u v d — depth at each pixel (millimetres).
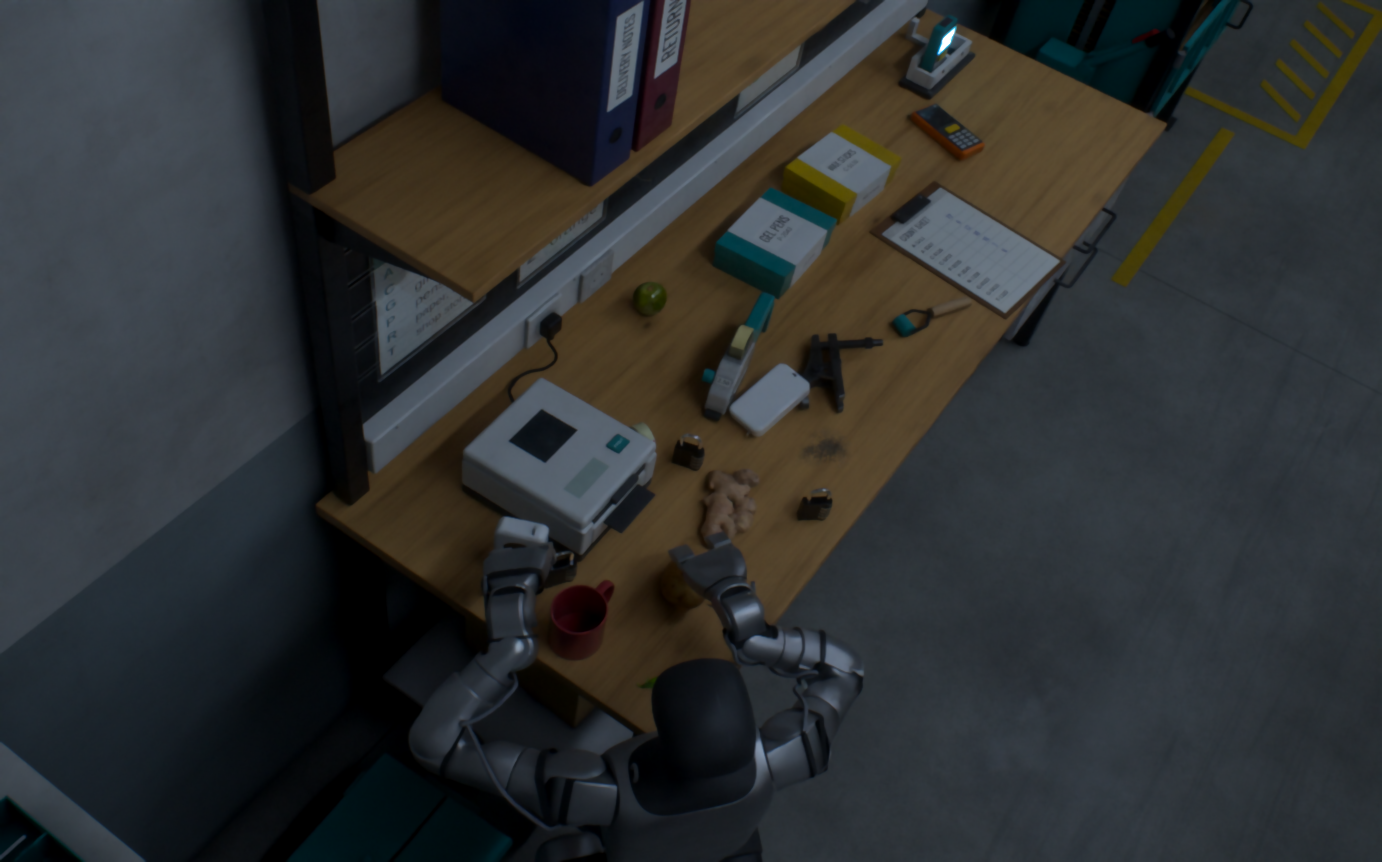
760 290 2558
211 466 1816
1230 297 4020
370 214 1551
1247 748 3000
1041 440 3523
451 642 2650
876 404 2410
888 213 2767
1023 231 2793
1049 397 3631
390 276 1843
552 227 1582
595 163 1609
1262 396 3758
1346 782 2980
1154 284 4007
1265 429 3673
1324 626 3257
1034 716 2973
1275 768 2977
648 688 1970
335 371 1828
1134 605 3214
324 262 1658
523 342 2283
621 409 2314
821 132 2913
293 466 2005
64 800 1543
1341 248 4260
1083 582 3237
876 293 2602
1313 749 3024
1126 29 3641
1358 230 4336
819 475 2282
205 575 1963
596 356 2386
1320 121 4722
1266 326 3957
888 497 3321
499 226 1569
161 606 1906
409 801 2426
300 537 2151
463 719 1694
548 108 1590
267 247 1651
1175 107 4506
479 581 2047
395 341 1957
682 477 2236
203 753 2289
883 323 2550
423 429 2137
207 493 1844
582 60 1503
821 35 2785
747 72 1844
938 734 2908
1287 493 3528
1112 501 3420
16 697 1727
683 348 2430
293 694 2475
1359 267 4209
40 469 1520
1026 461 3467
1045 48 3702
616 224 2414
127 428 1614
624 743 1706
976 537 3279
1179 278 4043
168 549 1839
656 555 2126
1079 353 3762
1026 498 3384
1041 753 2915
